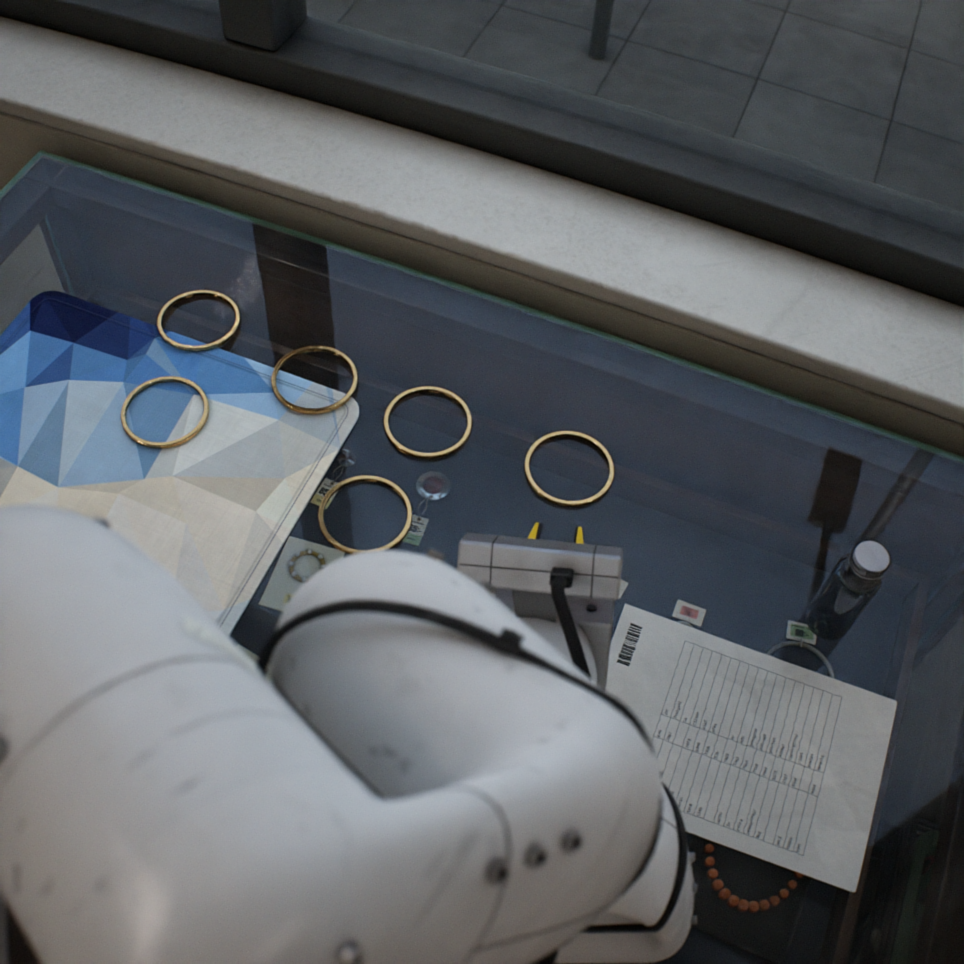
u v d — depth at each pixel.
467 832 0.251
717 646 0.796
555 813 0.277
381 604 0.336
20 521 0.291
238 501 0.840
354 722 0.328
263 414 0.887
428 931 0.244
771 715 0.768
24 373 0.897
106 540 0.296
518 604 0.615
